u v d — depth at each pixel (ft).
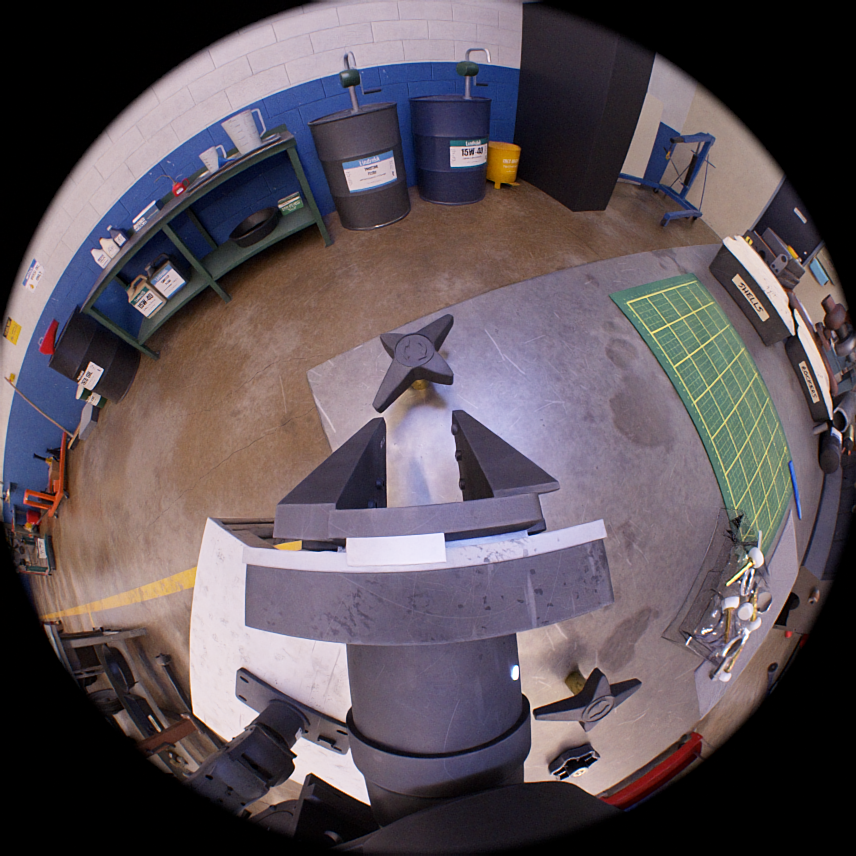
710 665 0.338
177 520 3.375
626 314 0.820
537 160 4.892
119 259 2.089
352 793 0.403
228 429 3.837
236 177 3.395
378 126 2.864
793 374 0.672
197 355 4.473
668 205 6.093
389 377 0.611
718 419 0.661
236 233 4.279
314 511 0.211
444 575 0.180
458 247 4.749
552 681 0.481
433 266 4.588
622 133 2.659
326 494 0.231
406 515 0.193
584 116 2.627
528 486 0.214
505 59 2.131
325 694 0.677
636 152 4.843
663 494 0.621
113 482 3.701
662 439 0.674
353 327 4.237
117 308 3.685
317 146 3.153
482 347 0.808
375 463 0.397
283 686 0.681
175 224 3.347
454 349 0.811
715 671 0.295
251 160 2.459
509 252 4.645
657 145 4.553
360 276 4.639
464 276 4.456
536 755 0.363
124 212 1.984
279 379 4.041
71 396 3.752
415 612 0.166
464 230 4.950
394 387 0.606
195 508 3.436
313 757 0.516
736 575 0.375
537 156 4.775
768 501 0.508
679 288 0.872
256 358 4.233
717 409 0.673
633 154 4.966
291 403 3.883
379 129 2.934
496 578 0.176
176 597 2.898
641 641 0.477
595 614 0.539
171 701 1.864
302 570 0.183
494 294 0.875
